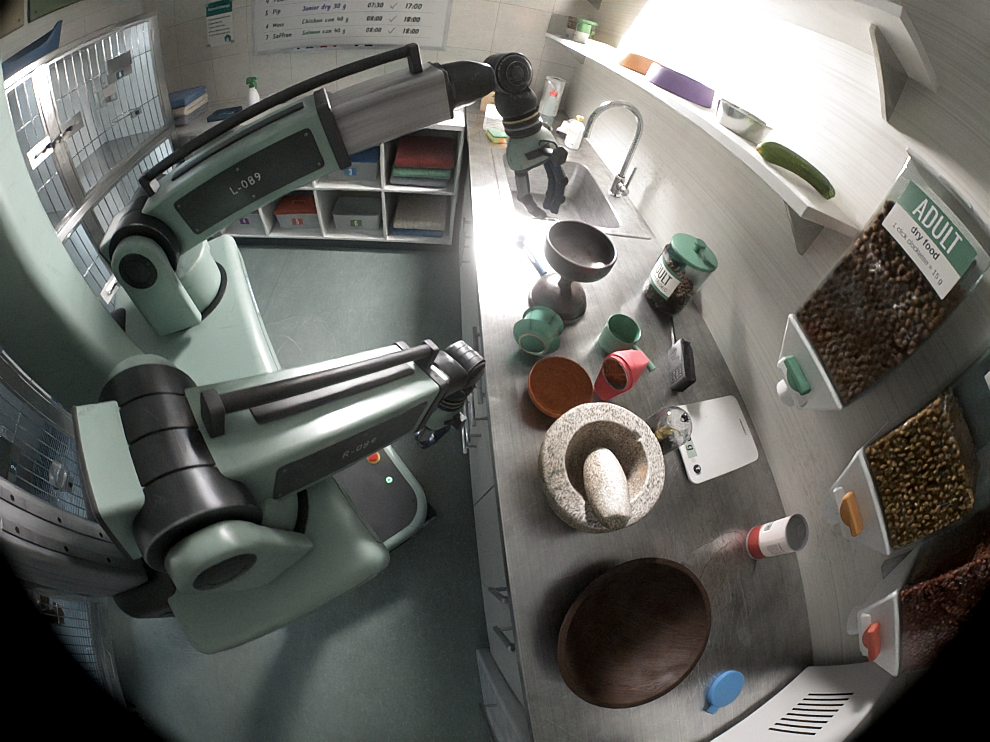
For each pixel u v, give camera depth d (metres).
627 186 1.128
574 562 0.397
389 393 0.315
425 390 0.352
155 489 0.095
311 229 1.911
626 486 0.355
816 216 0.358
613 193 1.206
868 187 0.364
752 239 0.675
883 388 0.320
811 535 0.370
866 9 0.166
